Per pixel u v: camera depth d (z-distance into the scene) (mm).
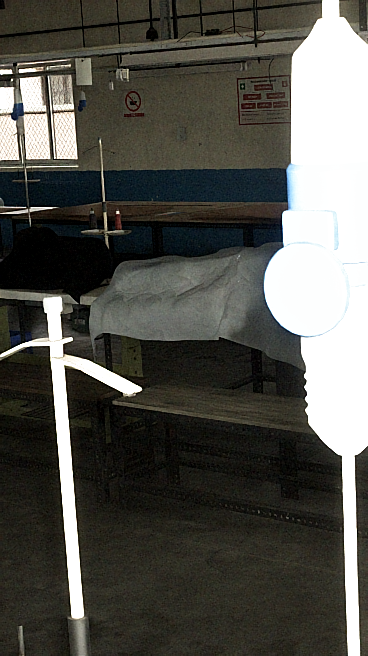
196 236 12372
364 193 635
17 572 4285
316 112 632
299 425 4289
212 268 5053
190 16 11867
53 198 13479
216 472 5282
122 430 5419
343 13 10888
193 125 12128
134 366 5923
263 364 7311
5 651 3670
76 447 5790
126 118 12632
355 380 660
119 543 4506
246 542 4441
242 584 4064
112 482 5229
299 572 4137
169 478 5140
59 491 5150
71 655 1189
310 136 637
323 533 4485
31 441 5939
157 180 12540
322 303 632
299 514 4333
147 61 5766
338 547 4340
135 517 4775
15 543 4569
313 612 3815
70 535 1164
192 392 4856
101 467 4930
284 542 4419
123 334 5183
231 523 4646
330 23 634
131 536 4571
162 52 5725
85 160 13086
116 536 4580
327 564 4191
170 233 12569
